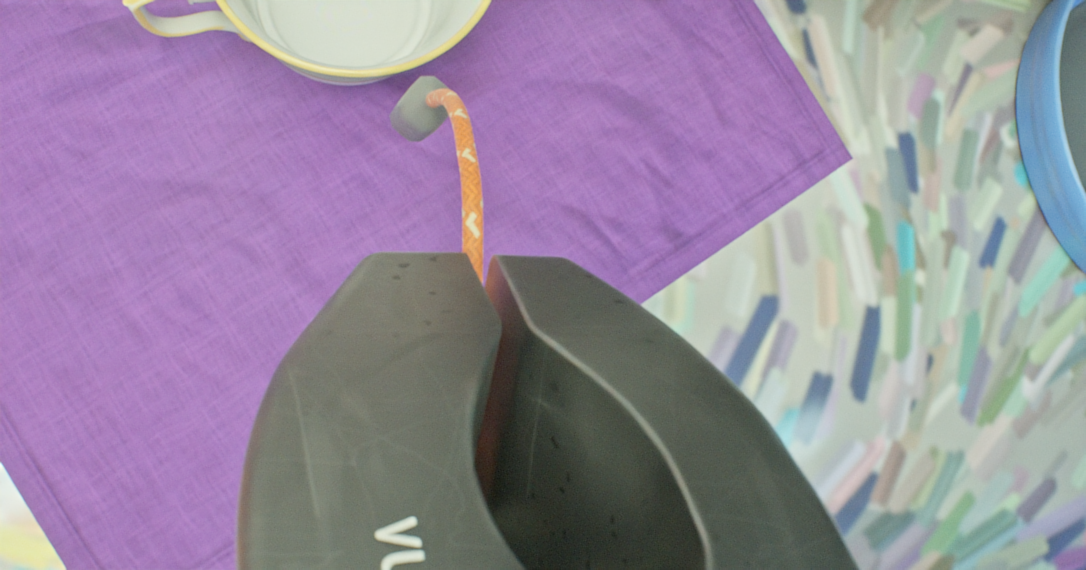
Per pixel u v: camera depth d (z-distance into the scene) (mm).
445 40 278
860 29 401
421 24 326
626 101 366
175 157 319
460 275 141
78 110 313
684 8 379
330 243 329
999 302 399
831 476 366
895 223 390
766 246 373
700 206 367
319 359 113
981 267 399
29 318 299
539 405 131
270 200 325
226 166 323
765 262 372
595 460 123
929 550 372
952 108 407
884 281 385
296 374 110
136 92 319
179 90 323
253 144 327
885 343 381
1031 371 398
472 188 161
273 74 332
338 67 269
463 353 120
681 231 363
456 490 97
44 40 313
